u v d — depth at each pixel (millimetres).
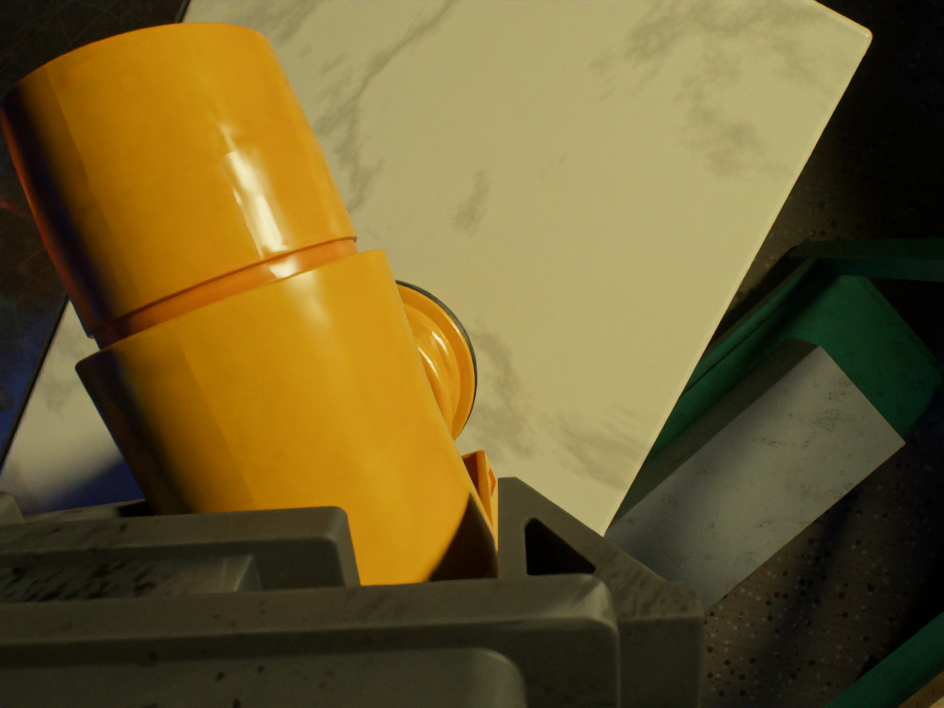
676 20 265
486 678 77
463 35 267
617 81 268
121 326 132
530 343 283
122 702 77
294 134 142
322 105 271
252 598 86
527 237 277
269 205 133
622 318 280
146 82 125
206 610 84
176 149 126
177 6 267
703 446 1017
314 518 100
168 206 126
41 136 127
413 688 76
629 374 284
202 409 126
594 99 269
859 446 1012
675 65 267
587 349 282
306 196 140
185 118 127
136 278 127
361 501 134
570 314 281
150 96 125
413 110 271
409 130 272
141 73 125
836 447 1013
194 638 81
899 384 1100
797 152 270
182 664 82
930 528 1285
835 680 1330
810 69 266
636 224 275
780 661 1327
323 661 80
